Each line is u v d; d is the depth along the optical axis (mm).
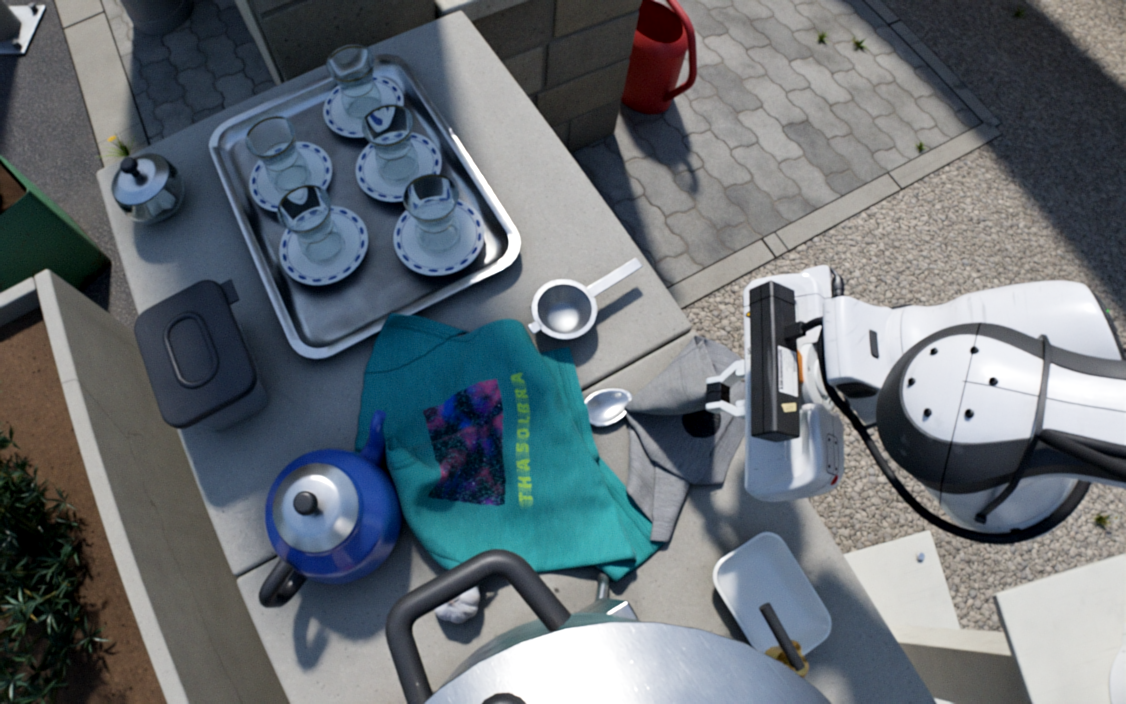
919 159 1750
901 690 622
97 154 1680
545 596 308
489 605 645
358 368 727
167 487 1201
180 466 1318
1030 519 348
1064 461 276
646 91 1676
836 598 654
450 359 726
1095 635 684
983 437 299
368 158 803
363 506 579
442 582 306
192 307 649
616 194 1665
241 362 630
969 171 1748
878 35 1926
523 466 665
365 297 753
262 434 697
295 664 617
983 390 303
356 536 572
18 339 1114
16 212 1245
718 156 1721
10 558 978
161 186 730
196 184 807
